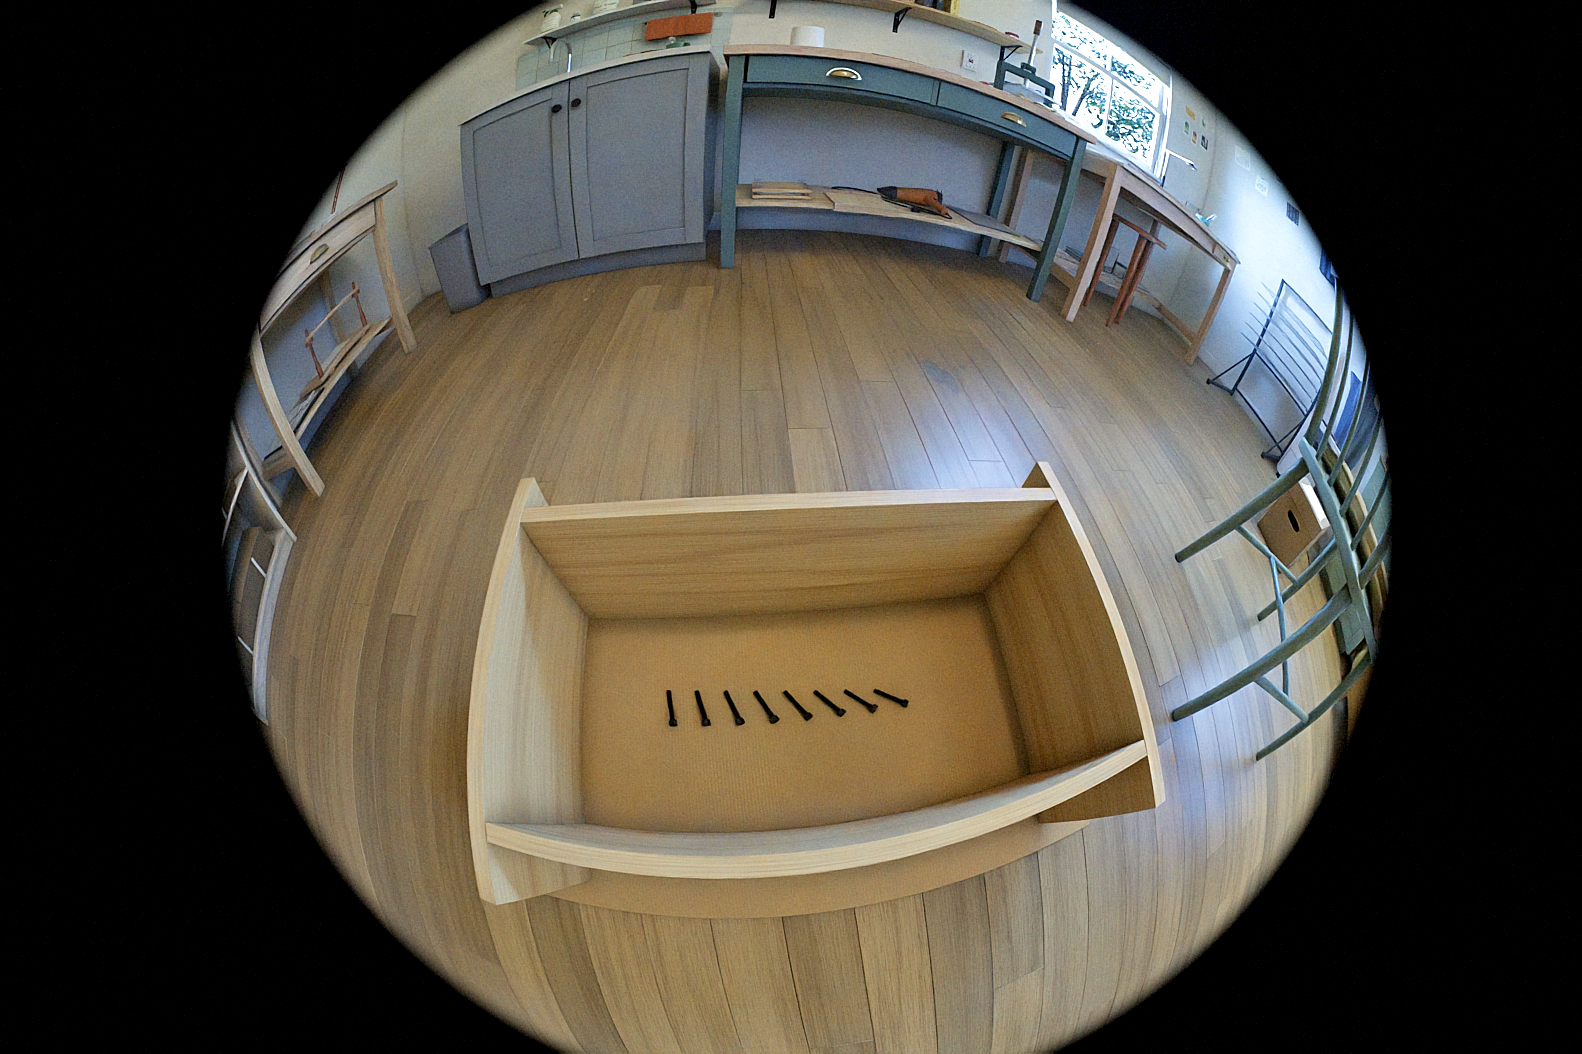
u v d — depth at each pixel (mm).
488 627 289
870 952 301
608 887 320
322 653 366
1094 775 253
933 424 838
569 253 1112
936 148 1299
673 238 1170
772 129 1210
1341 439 594
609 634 522
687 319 1026
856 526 426
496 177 756
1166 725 475
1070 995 180
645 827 380
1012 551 514
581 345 942
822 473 729
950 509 421
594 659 498
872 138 1270
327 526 531
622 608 514
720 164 1325
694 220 1129
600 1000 193
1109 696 330
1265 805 290
